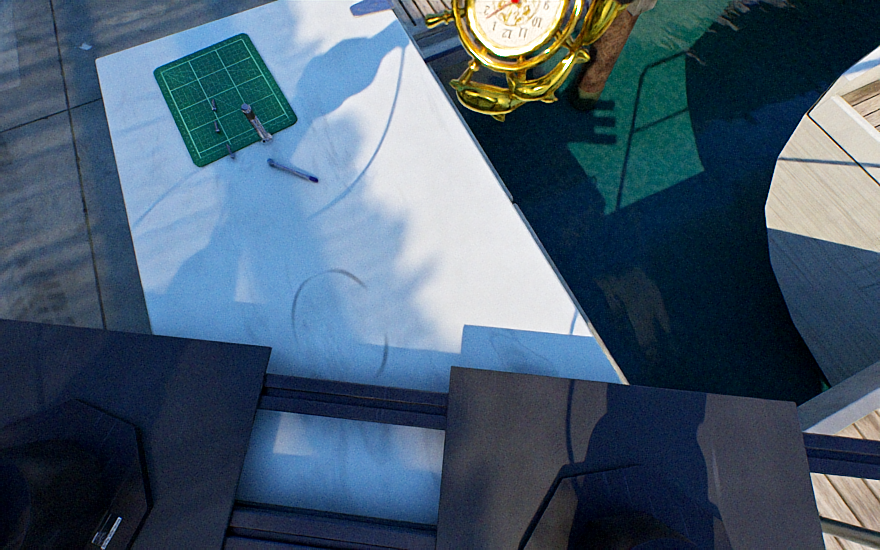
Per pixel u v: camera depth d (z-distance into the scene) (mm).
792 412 410
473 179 573
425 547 379
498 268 523
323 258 533
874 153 1224
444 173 577
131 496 387
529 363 478
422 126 608
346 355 487
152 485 398
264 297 515
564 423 410
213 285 523
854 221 1347
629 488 380
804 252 1544
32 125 1341
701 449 399
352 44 673
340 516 412
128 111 631
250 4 1531
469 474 396
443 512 384
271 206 564
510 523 380
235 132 608
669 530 324
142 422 420
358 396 430
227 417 420
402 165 584
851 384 1029
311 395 438
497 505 385
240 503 419
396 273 523
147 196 574
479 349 486
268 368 483
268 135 598
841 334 1541
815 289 1563
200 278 527
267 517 391
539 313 500
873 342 1447
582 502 377
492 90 271
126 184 582
